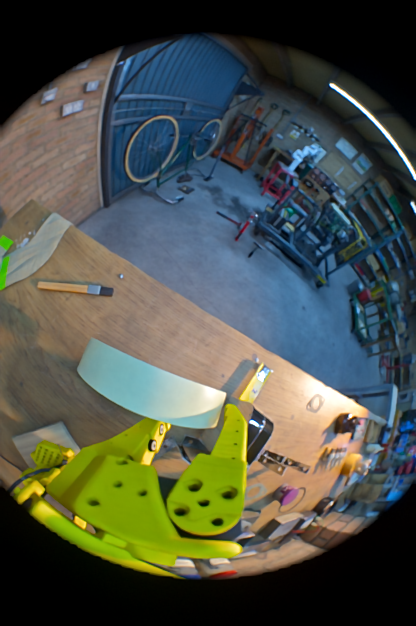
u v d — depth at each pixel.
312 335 1.636
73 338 0.186
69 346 0.180
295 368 0.299
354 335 2.086
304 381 0.297
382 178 1.169
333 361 1.655
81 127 0.405
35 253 0.188
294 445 0.237
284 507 0.160
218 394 0.092
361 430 0.312
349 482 0.205
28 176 0.349
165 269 1.285
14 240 0.170
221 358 0.255
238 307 1.399
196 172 2.018
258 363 0.274
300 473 0.212
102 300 0.221
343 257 1.541
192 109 0.993
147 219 1.397
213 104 1.094
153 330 0.234
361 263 3.127
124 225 1.291
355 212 2.323
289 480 0.199
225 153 2.420
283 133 1.821
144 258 1.253
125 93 0.357
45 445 0.091
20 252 0.170
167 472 0.160
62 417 0.138
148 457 0.058
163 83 0.431
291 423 0.253
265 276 1.652
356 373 1.821
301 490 0.190
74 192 0.833
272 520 0.133
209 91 0.791
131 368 0.071
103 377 0.068
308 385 0.298
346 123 0.788
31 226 0.195
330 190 1.001
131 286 0.244
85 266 0.225
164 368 0.221
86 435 0.144
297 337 1.536
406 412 0.719
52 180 0.559
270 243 1.906
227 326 0.278
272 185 2.561
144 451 0.057
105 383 0.066
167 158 1.166
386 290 1.541
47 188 0.566
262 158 2.519
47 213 0.218
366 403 1.763
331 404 0.306
